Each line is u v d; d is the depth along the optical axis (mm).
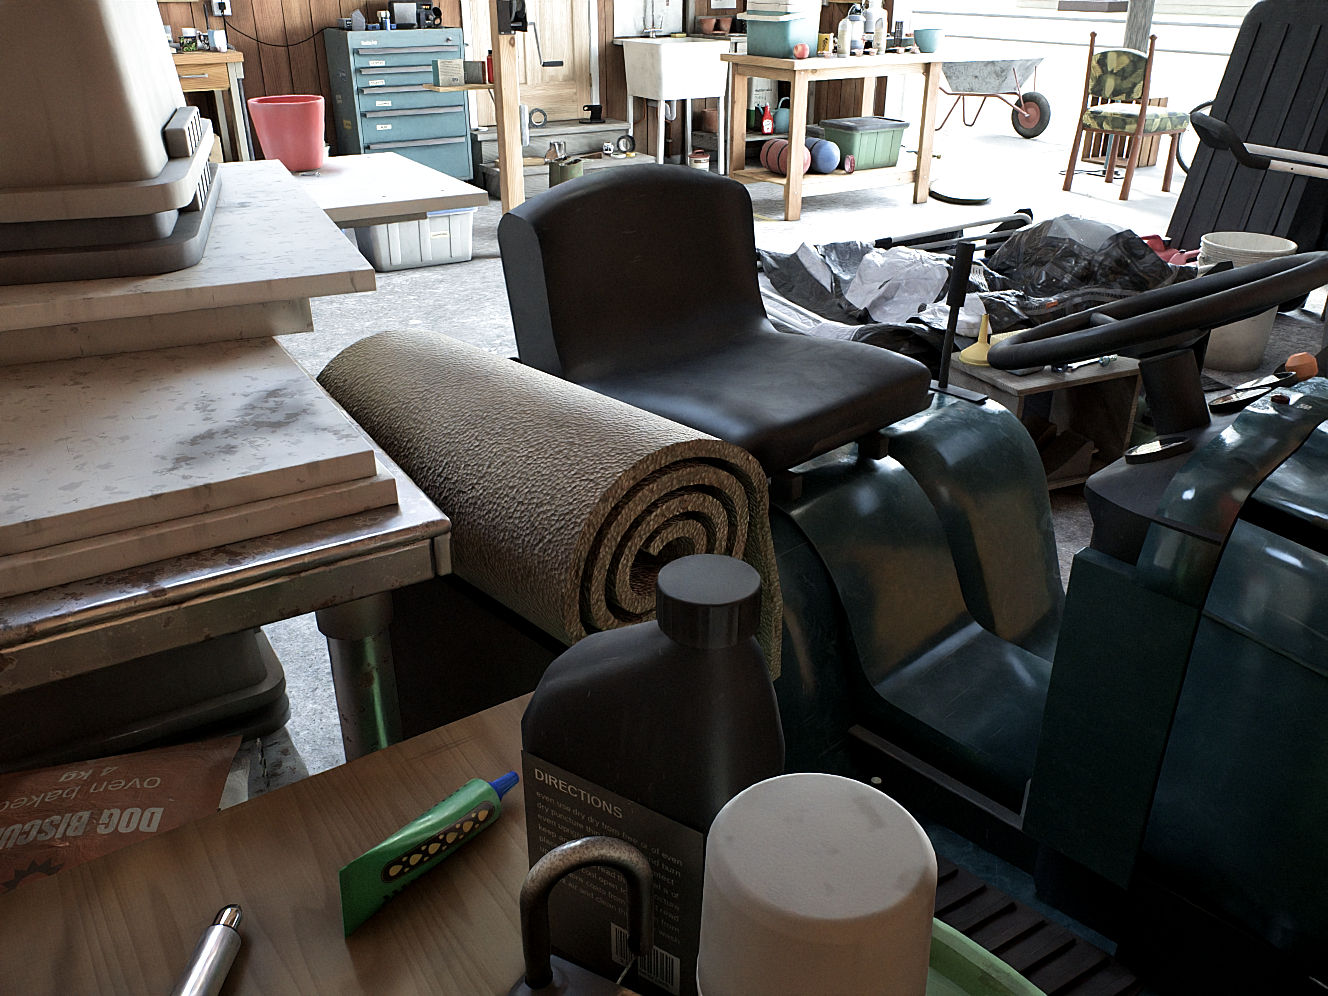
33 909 531
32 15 781
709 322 1813
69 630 579
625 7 7314
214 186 1100
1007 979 517
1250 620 960
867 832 297
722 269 1846
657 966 452
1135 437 3015
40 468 654
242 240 957
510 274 1636
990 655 1576
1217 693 998
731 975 289
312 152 1587
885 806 306
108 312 801
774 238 5818
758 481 819
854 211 6454
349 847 568
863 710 1512
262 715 1435
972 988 526
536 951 409
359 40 6080
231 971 498
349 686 728
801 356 1685
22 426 713
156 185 828
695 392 1514
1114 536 1048
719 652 394
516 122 5193
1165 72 10677
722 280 1847
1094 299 3243
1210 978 1105
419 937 516
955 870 1327
